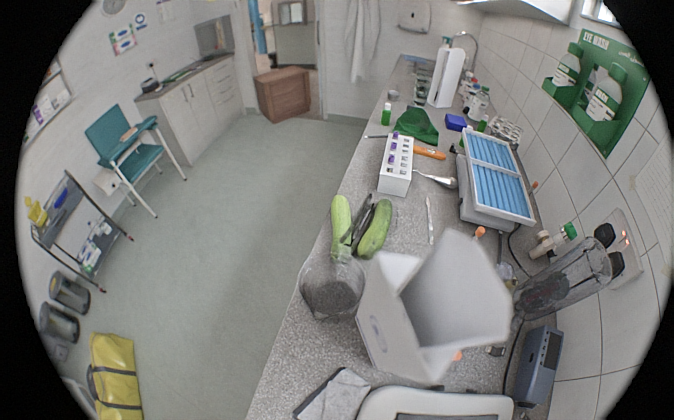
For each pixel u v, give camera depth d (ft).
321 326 1.232
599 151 0.942
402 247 1.574
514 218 1.331
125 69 3.582
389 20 4.568
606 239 0.742
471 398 0.800
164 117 4.817
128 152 4.952
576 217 1.223
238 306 3.965
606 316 0.639
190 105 5.528
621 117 0.635
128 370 2.281
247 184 6.006
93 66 2.384
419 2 3.663
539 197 1.843
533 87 1.962
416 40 4.843
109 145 3.864
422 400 0.827
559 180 1.515
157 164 6.400
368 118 7.490
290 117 8.222
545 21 1.316
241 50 6.159
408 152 1.905
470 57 4.679
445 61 2.429
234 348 3.427
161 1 3.241
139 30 3.241
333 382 0.982
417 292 0.839
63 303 2.169
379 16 4.537
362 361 1.104
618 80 0.502
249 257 4.656
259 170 6.360
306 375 1.041
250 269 4.484
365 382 1.011
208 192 5.818
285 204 5.585
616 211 0.711
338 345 1.163
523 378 0.842
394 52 5.341
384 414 0.791
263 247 4.825
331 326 1.234
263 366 3.281
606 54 0.583
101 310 3.194
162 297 3.837
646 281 0.385
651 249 0.395
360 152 2.214
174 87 4.532
